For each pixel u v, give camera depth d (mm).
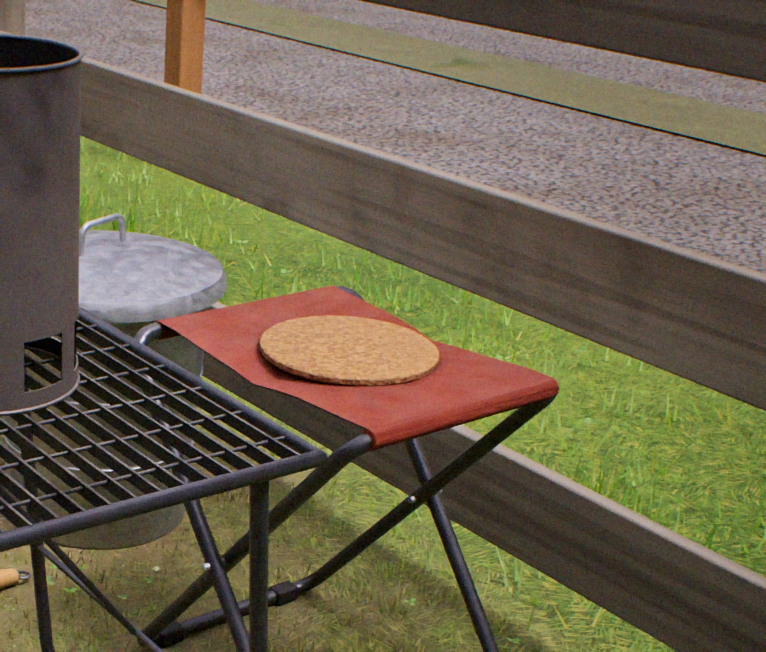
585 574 1616
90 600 1747
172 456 1070
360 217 1796
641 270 1446
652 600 1541
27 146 1023
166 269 1741
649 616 1550
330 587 1800
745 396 1377
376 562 1831
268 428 1131
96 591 1315
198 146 2063
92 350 1273
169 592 1772
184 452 1095
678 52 1347
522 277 1587
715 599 1468
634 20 1380
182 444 1095
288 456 1090
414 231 1718
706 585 1473
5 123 1007
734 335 1371
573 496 1602
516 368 1371
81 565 1802
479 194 1612
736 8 1285
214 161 2038
